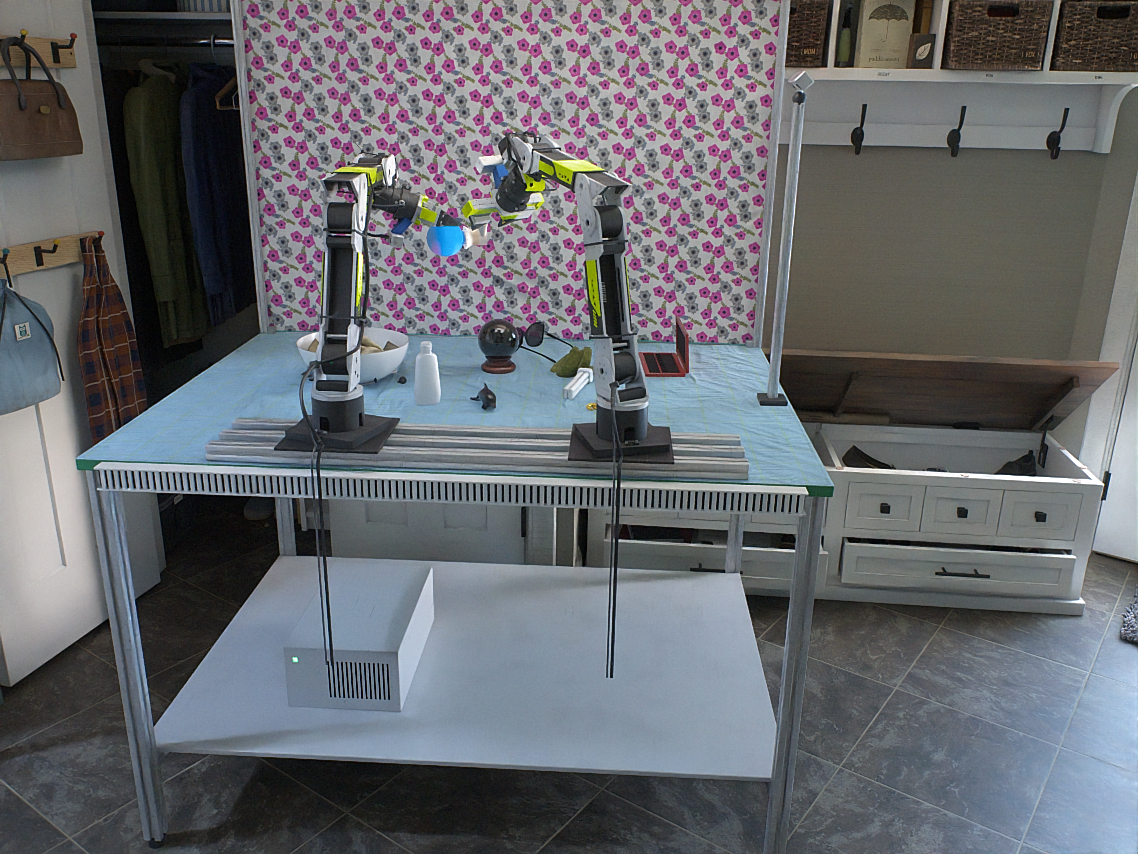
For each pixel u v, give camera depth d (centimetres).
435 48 242.2
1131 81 270.7
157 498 327.8
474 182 252.9
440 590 266.9
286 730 208.2
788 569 298.8
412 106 247.7
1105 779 232.3
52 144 237.0
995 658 281.4
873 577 304.0
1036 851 209.9
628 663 234.6
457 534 298.4
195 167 290.6
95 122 264.4
